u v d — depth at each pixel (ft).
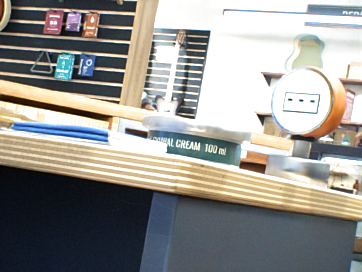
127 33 15.359
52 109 8.504
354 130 27.191
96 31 15.461
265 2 30.044
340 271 2.876
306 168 2.771
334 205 2.716
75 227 3.447
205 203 2.058
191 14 31.360
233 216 2.187
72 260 3.432
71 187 3.481
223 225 2.147
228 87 30.269
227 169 2.098
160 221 1.963
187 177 1.941
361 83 27.653
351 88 28.186
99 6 15.721
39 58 15.983
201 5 31.217
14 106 7.614
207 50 30.855
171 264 1.959
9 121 2.766
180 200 1.960
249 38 30.145
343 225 2.851
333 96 2.782
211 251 2.110
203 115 30.580
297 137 2.842
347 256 2.916
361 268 12.435
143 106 24.286
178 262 1.984
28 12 16.474
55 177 3.525
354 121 27.991
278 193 2.357
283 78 2.895
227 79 30.330
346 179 27.802
